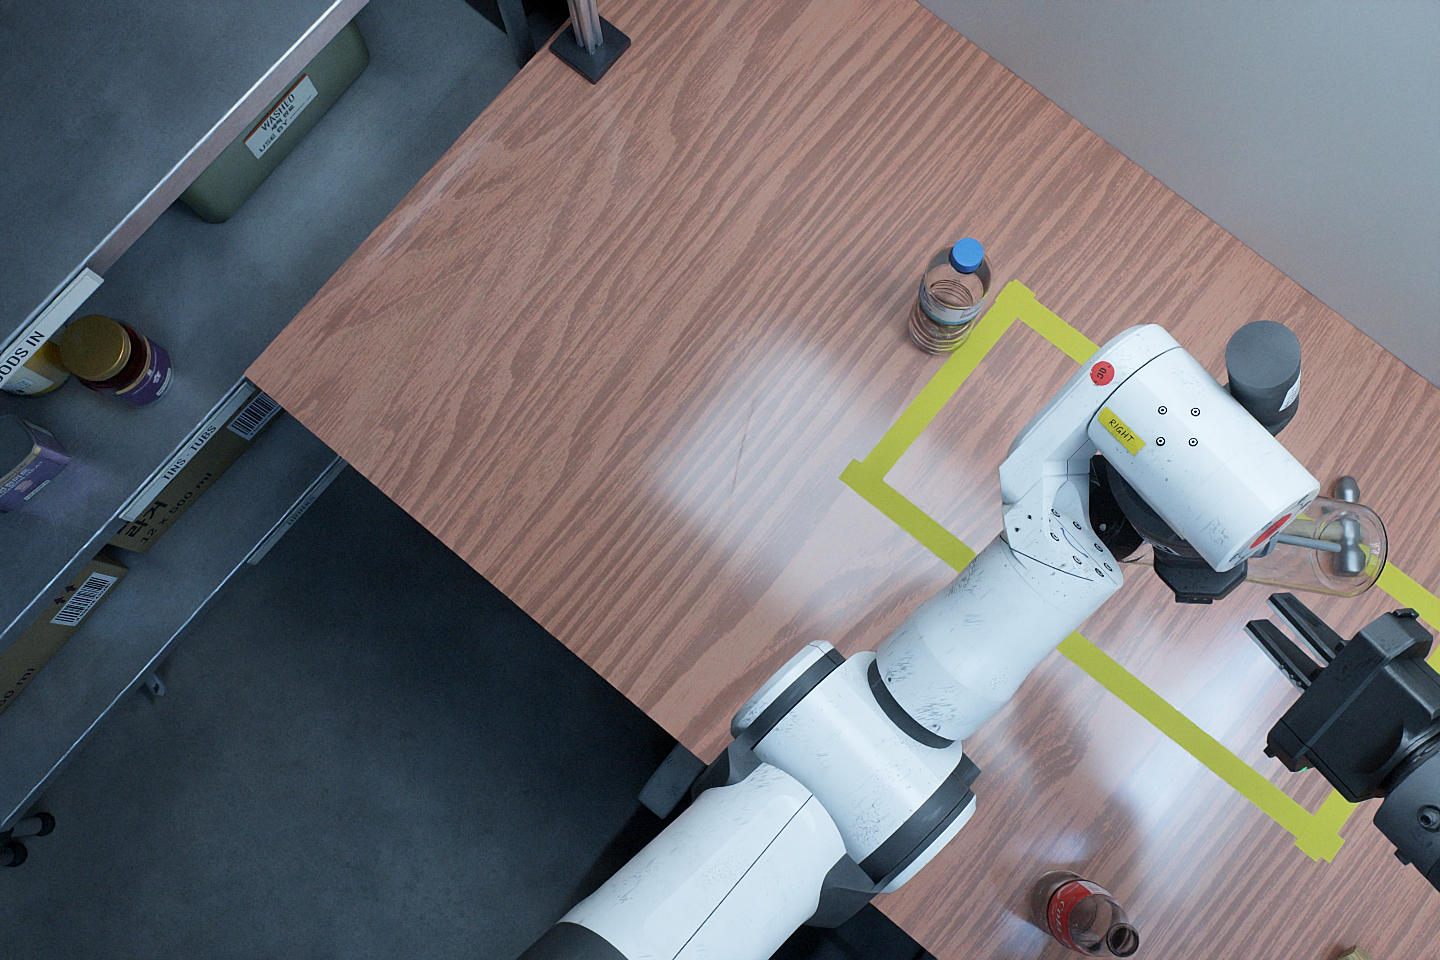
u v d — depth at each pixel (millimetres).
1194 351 1347
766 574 1308
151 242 1545
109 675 1853
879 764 744
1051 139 1388
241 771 1986
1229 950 1244
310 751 1991
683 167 1383
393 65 1584
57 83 1172
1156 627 1298
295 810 1975
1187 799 1268
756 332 1351
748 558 1310
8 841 1968
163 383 1487
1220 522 655
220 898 1953
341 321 1354
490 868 1960
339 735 1995
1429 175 1097
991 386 1341
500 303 1357
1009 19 1326
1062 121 1391
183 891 1955
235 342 1523
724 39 1409
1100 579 712
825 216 1373
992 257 1365
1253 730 1280
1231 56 1145
